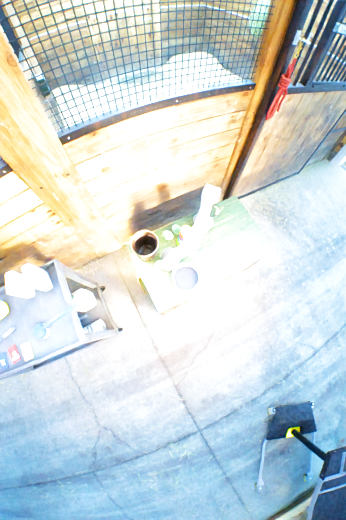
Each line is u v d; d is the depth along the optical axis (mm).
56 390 1410
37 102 502
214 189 802
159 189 1339
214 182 1590
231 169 1480
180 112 832
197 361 1483
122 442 1260
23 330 843
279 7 444
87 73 2757
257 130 1051
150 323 1601
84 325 1427
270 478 1074
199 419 1317
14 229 968
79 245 1476
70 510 995
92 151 820
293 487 1011
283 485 1032
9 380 1424
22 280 834
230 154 1321
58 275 900
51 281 926
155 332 1575
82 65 2587
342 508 479
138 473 1157
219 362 1472
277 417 1188
